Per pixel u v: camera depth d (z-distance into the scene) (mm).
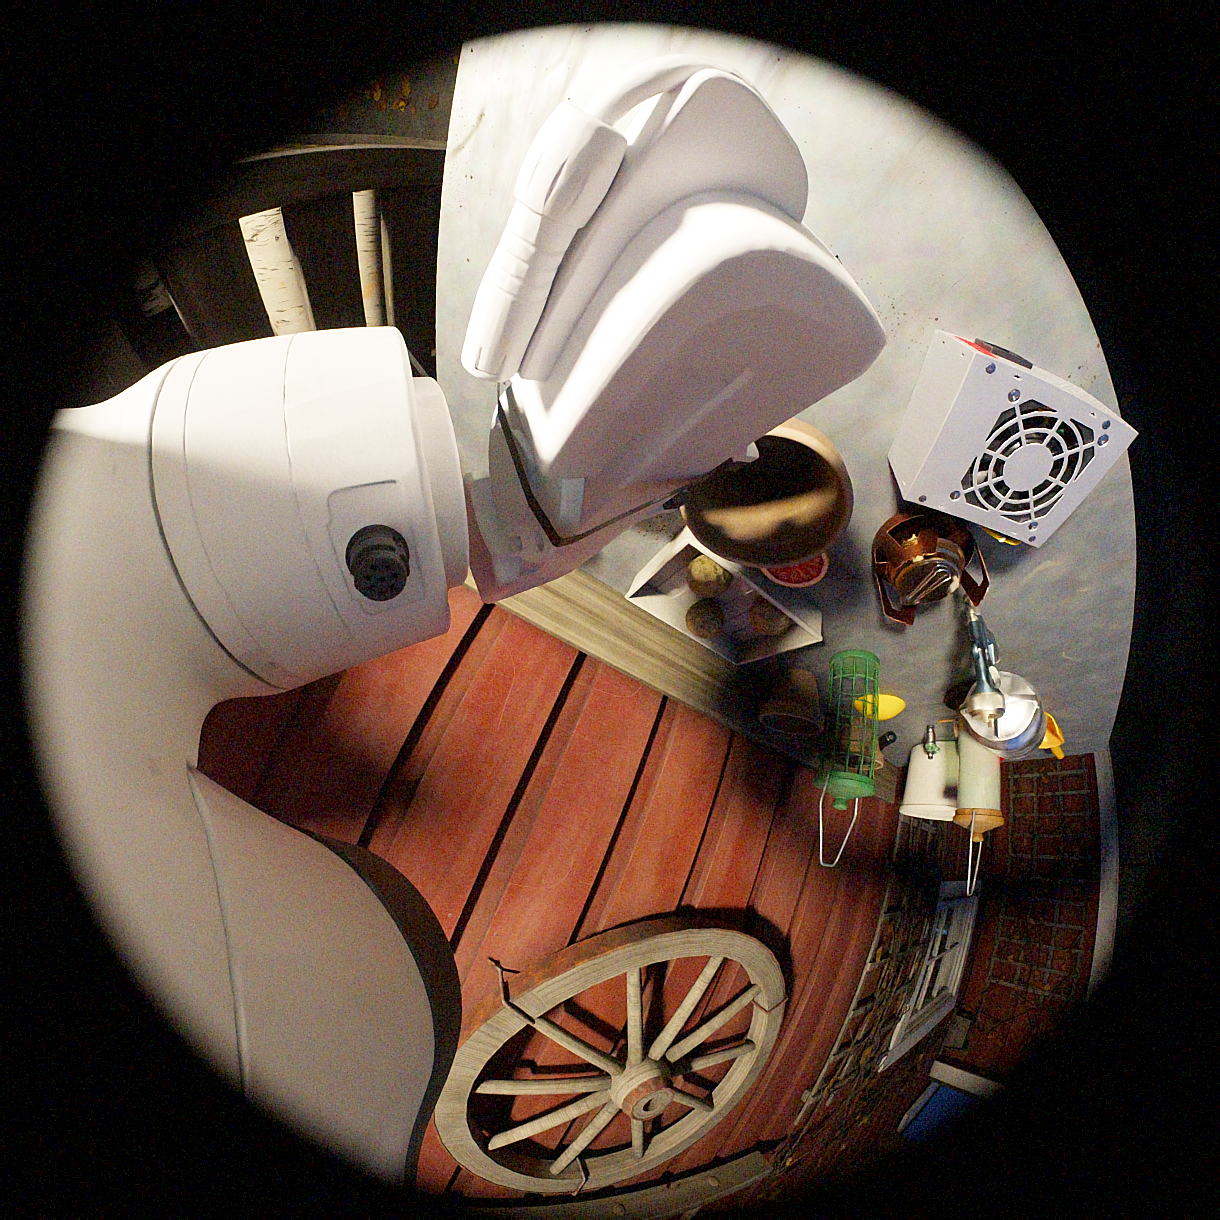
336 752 316
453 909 310
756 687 581
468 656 441
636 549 414
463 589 448
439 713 403
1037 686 258
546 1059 257
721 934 369
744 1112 286
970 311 79
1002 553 181
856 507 235
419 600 58
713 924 383
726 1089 268
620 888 403
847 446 196
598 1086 222
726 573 337
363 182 114
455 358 241
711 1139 228
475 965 291
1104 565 112
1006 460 99
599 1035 299
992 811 235
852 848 616
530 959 320
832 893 551
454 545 68
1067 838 781
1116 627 129
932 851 728
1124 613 115
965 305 78
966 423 101
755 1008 368
